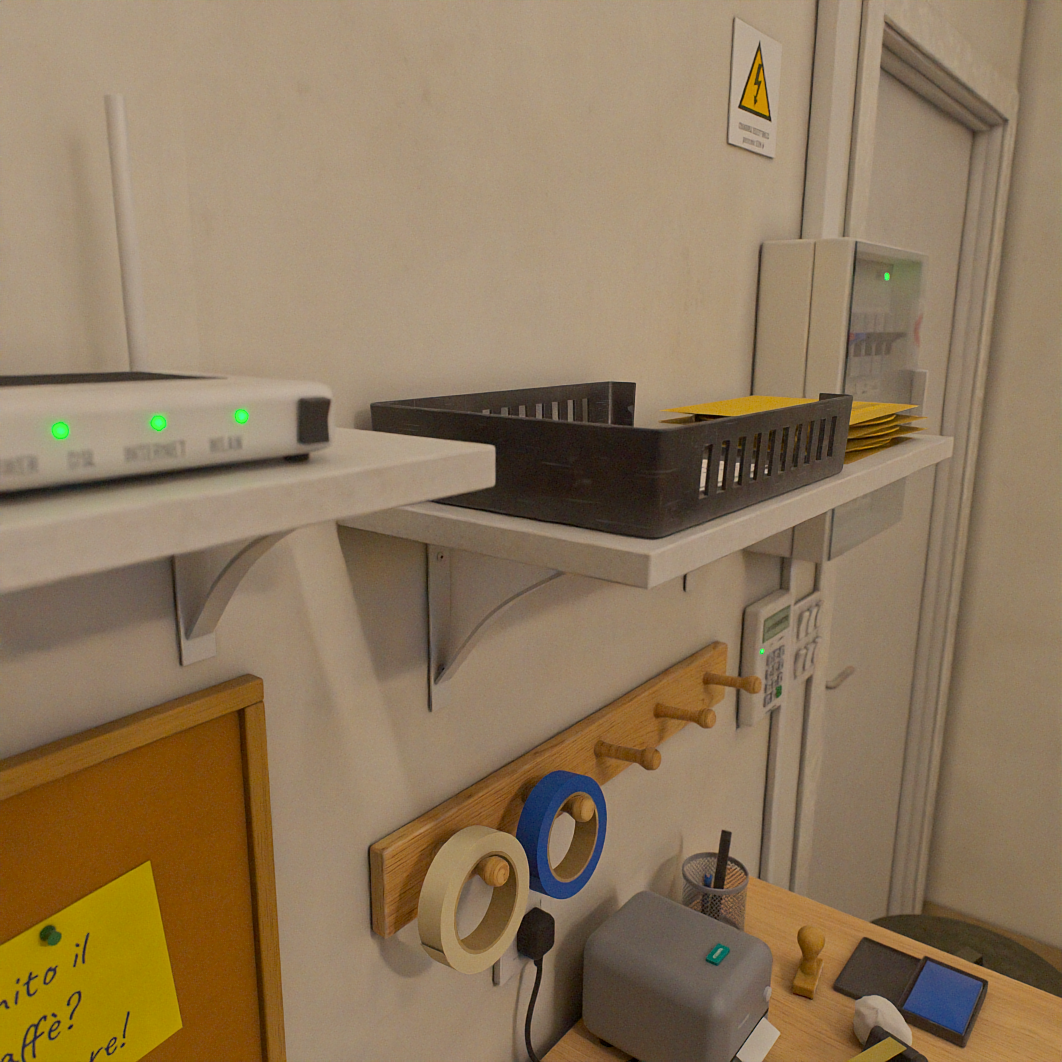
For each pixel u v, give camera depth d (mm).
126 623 544
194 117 532
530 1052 942
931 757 2396
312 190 605
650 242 945
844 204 1357
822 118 1198
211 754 594
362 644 701
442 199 700
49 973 526
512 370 797
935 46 1548
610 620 992
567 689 944
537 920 911
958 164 2013
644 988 919
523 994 962
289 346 608
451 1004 862
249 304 579
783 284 1137
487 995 909
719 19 990
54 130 473
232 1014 640
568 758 927
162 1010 591
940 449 970
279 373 605
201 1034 621
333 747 693
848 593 1835
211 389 370
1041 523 2226
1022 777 2356
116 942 558
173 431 354
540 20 760
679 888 1242
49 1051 533
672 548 520
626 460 524
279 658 640
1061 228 2095
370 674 713
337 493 395
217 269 558
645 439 514
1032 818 2358
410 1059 825
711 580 1181
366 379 666
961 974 1080
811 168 1218
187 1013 609
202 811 595
